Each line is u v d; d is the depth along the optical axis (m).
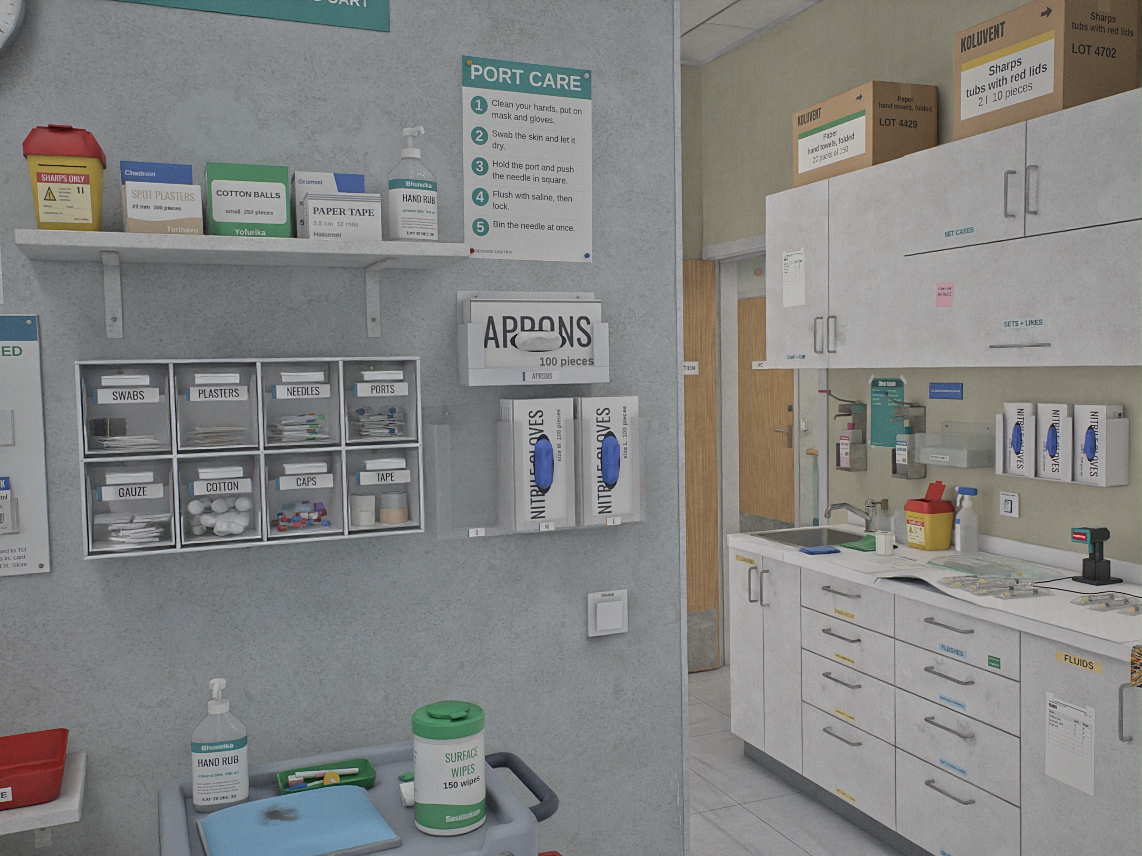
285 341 1.791
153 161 1.700
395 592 1.886
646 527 2.074
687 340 5.297
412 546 1.894
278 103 1.769
